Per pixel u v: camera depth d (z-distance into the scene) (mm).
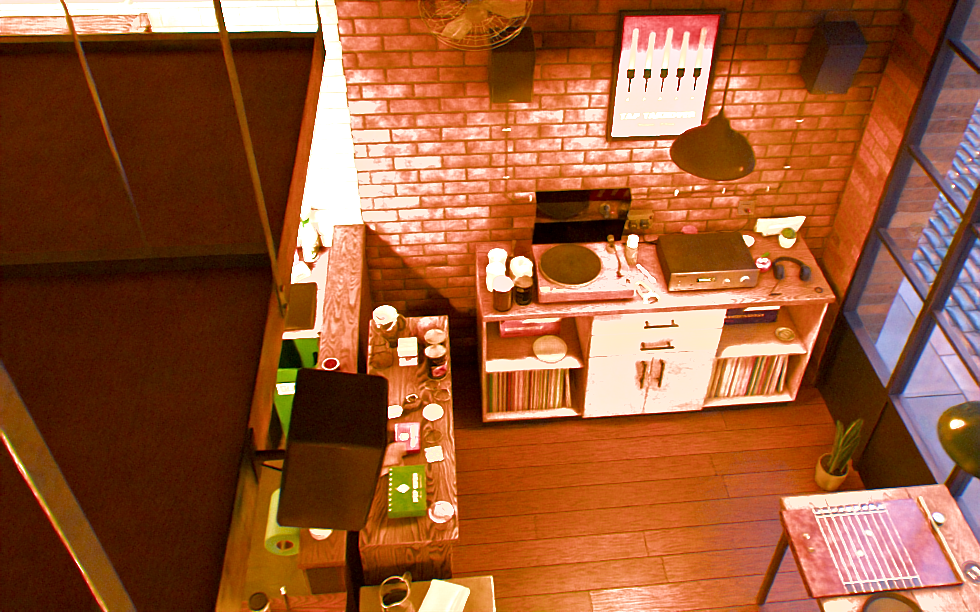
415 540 2919
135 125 2462
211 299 1927
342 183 3985
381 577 3038
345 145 3854
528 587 3870
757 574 3958
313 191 3996
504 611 3780
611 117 3894
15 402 730
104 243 2061
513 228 4282
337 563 2804
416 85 3700
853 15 3719
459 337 4741
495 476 4316
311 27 3476
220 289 1953
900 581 3116
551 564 3960
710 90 3860
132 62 2744
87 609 1374
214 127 2469
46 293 1923
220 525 1496
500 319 3924
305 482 1545
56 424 1649
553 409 4507
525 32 3452
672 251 4124
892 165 3897
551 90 3791
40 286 1940
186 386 1732
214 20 3411
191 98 2587
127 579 1415
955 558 3217
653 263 4227
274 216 2164
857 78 3931
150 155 2350
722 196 4301
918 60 3640
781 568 3985
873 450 4231
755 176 4235
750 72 3846
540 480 4307
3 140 2381
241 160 2347
